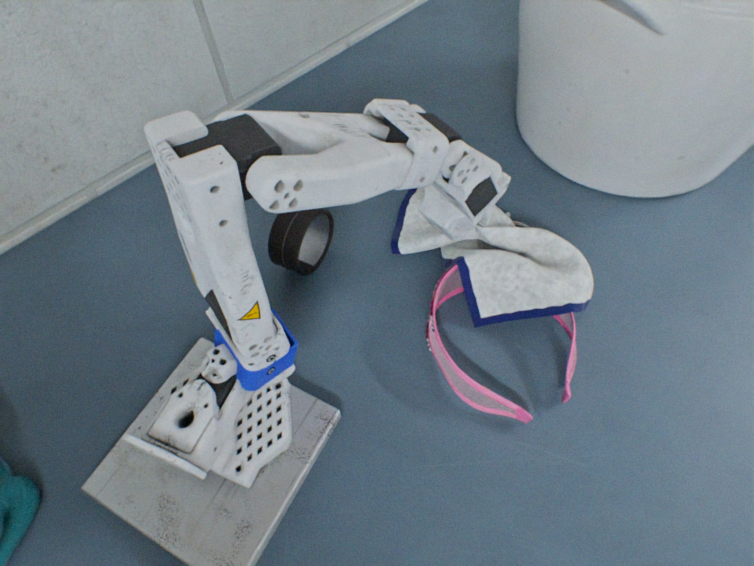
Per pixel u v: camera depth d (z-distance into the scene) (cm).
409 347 44.8
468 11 73.6
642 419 40.5
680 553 35.4
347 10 66.6
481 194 34.3
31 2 41.8
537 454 39.4
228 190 21.4
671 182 50.0
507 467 38.9
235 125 23.3
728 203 52.2
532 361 43.6
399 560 35.8
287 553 36.3
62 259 51.7
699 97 39.4
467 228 39.9
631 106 42.3
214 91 59.6
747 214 51.4
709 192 53.1
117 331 46.8
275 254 45.7
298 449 38.8
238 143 22.5
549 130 51.5
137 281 49.8
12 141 47.2
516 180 55.1
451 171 31.0
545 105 49.7
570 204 53.0
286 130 26.2
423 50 68.8
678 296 46.5
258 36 59.3
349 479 38.9
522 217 52.3
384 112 29.1
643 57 38.5
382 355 44.5
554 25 42.5
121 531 37.5
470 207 34.7
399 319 46.3
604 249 49.7
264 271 49.9
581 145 49.4
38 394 43.7
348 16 67.3
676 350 43.6
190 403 33.7
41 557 36.8
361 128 28.2
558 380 42.6
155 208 55.0
